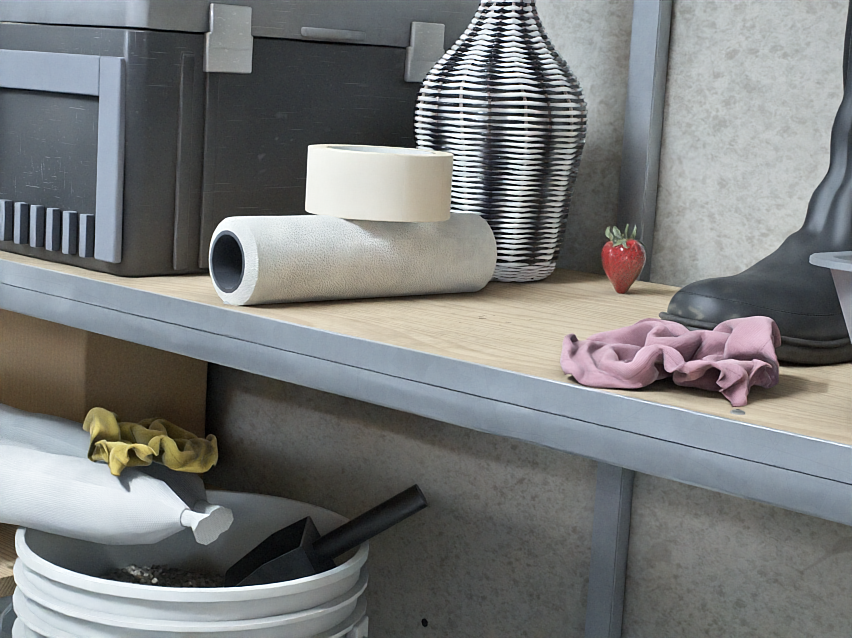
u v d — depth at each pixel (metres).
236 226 1.105
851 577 1.296
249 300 1.106
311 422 1.713
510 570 1.540
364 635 1.370
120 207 1.203
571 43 1.446
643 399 0.873
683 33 1.366
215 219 1.264
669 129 1.383
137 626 1.250
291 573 1.351
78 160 1.239
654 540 1.424
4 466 1.376
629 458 0.876
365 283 1.160
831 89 1.277
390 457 1.637
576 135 1.311
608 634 1.441
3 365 1.732
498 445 1.539
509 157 1.282
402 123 1.401
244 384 1.782
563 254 1.469
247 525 1.534
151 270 1.226
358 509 1.674
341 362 1.021
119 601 1.257
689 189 1.373
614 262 1.280
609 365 0.901
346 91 1.344
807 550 1.321
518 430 0.928
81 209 1.243
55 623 1.293
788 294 1.016
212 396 1.821
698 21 1.355
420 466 1.610
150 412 1.716
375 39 1.359
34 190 1.283
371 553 1.666
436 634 1.611
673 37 1.373
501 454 1.537
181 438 1.383
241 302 1.109
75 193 1.246
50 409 1.683
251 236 1.095
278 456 1.753
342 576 1.323
